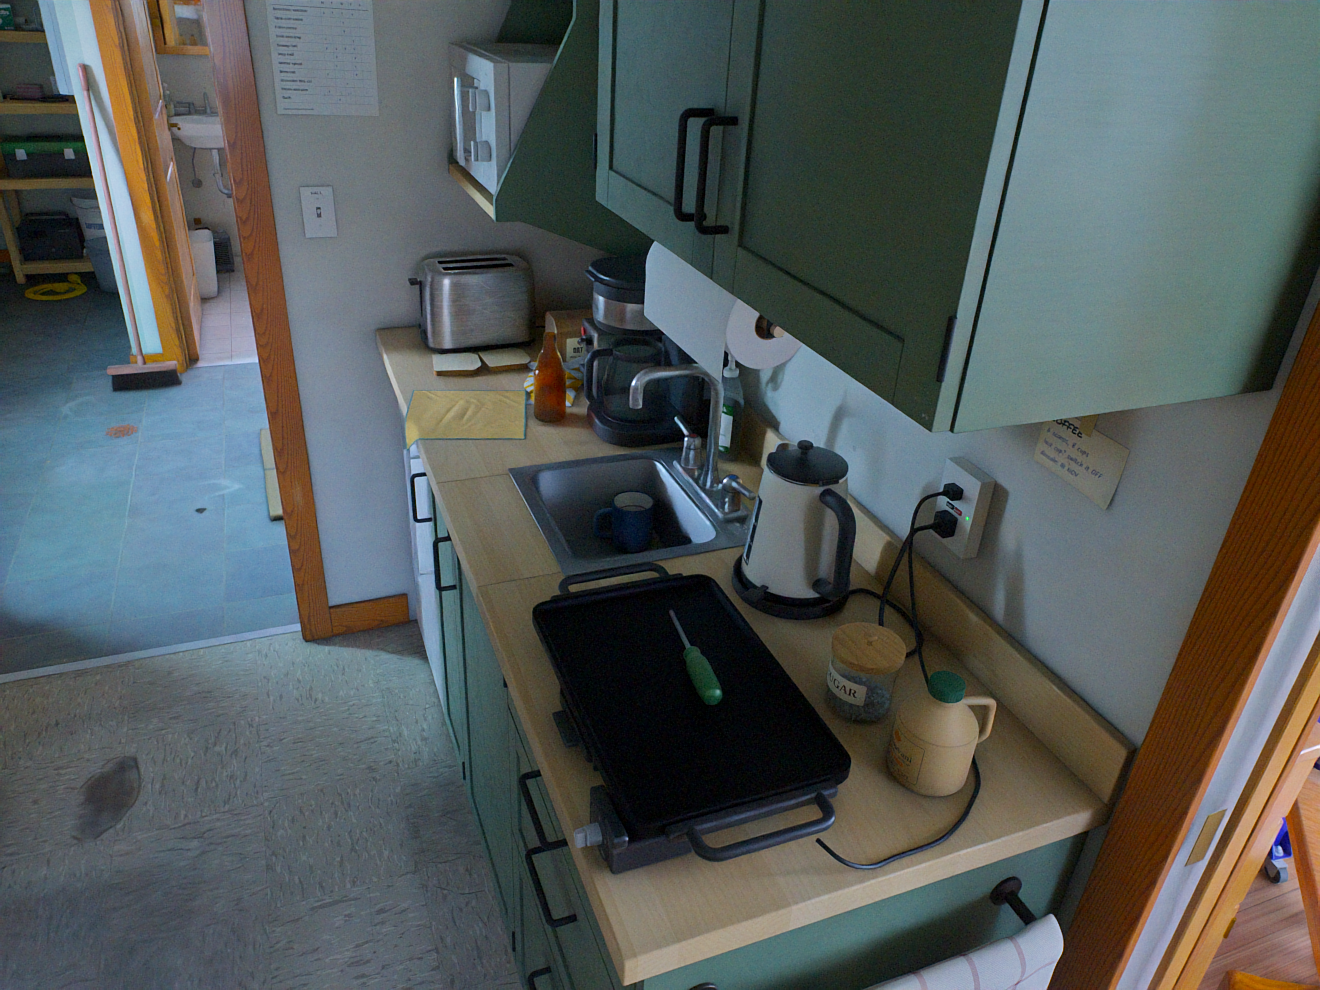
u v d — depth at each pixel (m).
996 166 0.653
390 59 2.125
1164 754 1.031
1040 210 0.682
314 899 1.990
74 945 1.871
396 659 2.679
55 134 5.378
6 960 1.836
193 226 5.854
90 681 2.532
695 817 0.990
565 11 2.177
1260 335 0.837
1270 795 1.073
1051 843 1.128
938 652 1.356
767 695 1.171
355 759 2.340
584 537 1.859
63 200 5.540
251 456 3.688
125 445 3.711
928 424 0.749
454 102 2.132
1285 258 0.802
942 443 1.340
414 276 2.369
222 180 5.795
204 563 3.039
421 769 2.323
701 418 1.901
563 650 1.225
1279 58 0.698
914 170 0.732
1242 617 0.921
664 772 1.049
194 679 2.561
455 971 1.867
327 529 2.602
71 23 3.629
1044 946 1.064
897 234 0.762
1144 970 1.209
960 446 1.304
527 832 1.489
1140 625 1.059
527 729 1.204
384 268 2.333
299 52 2.053
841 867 1.019
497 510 1.637
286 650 2.687
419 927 1.947
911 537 1.264
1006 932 1.193
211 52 1.995
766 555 1.393
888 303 0.786
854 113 0.794
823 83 0.830
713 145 1.031
